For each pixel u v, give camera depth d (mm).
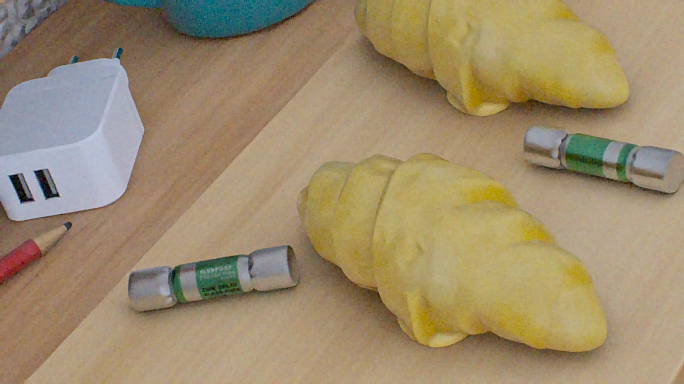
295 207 596
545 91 587
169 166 667
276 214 596
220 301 564
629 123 586
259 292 563
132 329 564
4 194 655
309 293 556
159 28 759
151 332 560
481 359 510
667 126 579
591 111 597
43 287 623
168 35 752
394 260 508
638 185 551
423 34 616
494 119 608
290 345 537
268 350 538
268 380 527
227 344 546
